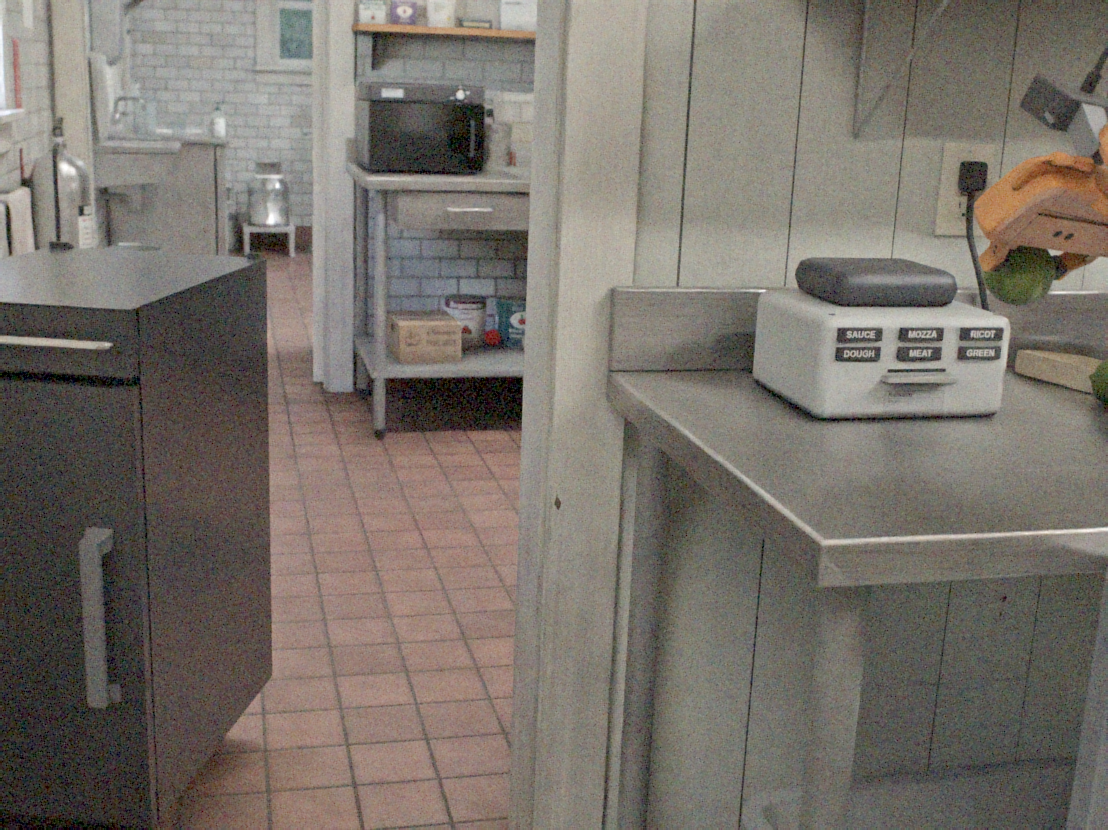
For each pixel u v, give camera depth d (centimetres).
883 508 111.0
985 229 112.1
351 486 410.9
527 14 501.9
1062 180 108.8
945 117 164.8
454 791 238.2
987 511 111.3
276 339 628.3
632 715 166.0
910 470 122.5
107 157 623.9
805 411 143.3
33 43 435.3
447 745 254.5
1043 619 187.3
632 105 153.2
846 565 103.3
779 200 162.4
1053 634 188.3
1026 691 189.7
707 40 155.4
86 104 487.3
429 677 283.0
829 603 108.8
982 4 162.2
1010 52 164.6
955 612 183.5
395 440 464.4
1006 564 106.8
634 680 164.8
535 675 170.8
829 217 164.5
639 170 157.4
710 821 182.7
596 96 152.0
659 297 157.7
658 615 163.4
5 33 368.1
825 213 164.2
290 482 412.3
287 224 909.1
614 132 153.5
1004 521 108.8
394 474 425.1
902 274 143.2
